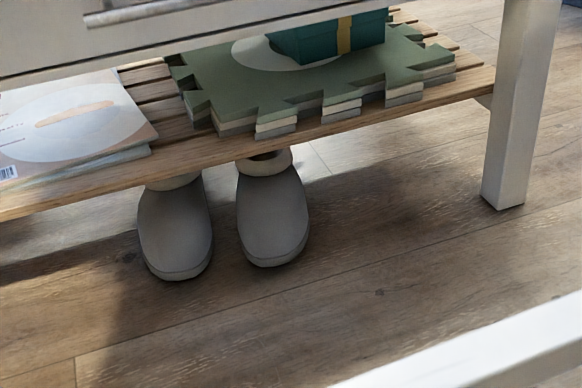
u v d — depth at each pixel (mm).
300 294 698
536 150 883
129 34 515
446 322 645
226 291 713
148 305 706
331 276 716
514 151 730
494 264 707
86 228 835
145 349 654
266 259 713
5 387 631
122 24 509
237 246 775
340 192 846
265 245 708
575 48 1137
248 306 690
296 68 738
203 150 665
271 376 611
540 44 653
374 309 669
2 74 500
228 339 654
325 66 736
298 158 925
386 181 857
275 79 720
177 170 649
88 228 835
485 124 953
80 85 806
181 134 697
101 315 701
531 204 787
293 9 551
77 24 497
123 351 655
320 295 693
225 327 668
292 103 686
